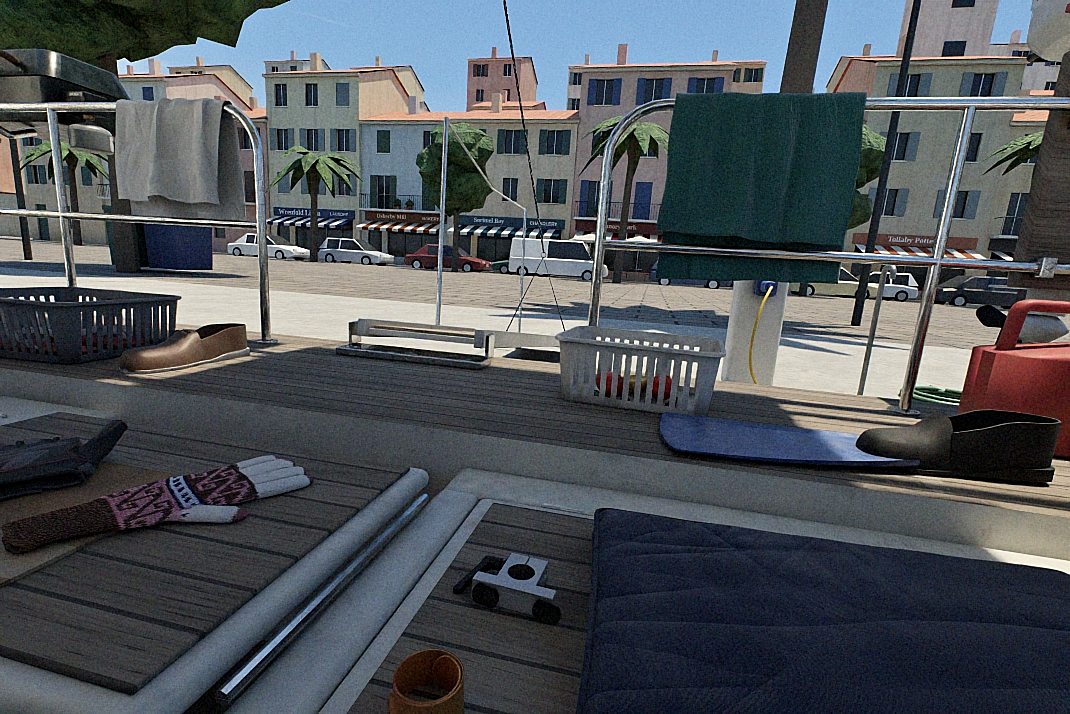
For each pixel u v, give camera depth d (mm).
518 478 751
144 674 323
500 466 779
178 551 455
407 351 1321
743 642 364
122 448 671
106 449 613
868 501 668
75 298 1320
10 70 1540
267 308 1410
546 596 443
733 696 318
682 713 305
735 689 324
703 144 1070
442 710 322
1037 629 400
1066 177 974
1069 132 961
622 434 824
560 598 476
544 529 599
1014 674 348
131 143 1400
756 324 2179
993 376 885
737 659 348
